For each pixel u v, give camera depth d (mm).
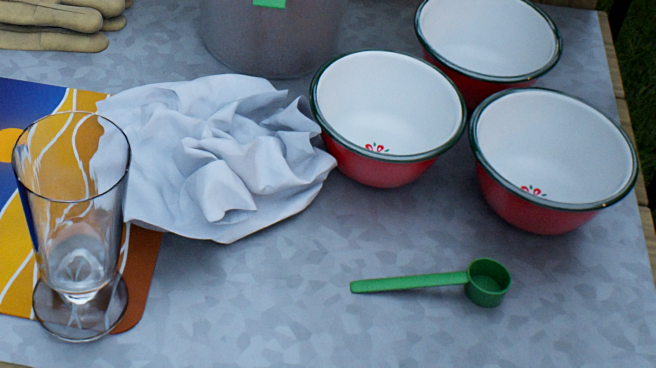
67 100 864
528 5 870
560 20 949
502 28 894
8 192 788
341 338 696
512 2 879
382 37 931
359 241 757
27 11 924
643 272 737
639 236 761
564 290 725
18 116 850
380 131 840
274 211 770
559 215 720
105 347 690
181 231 745
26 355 685
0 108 857
